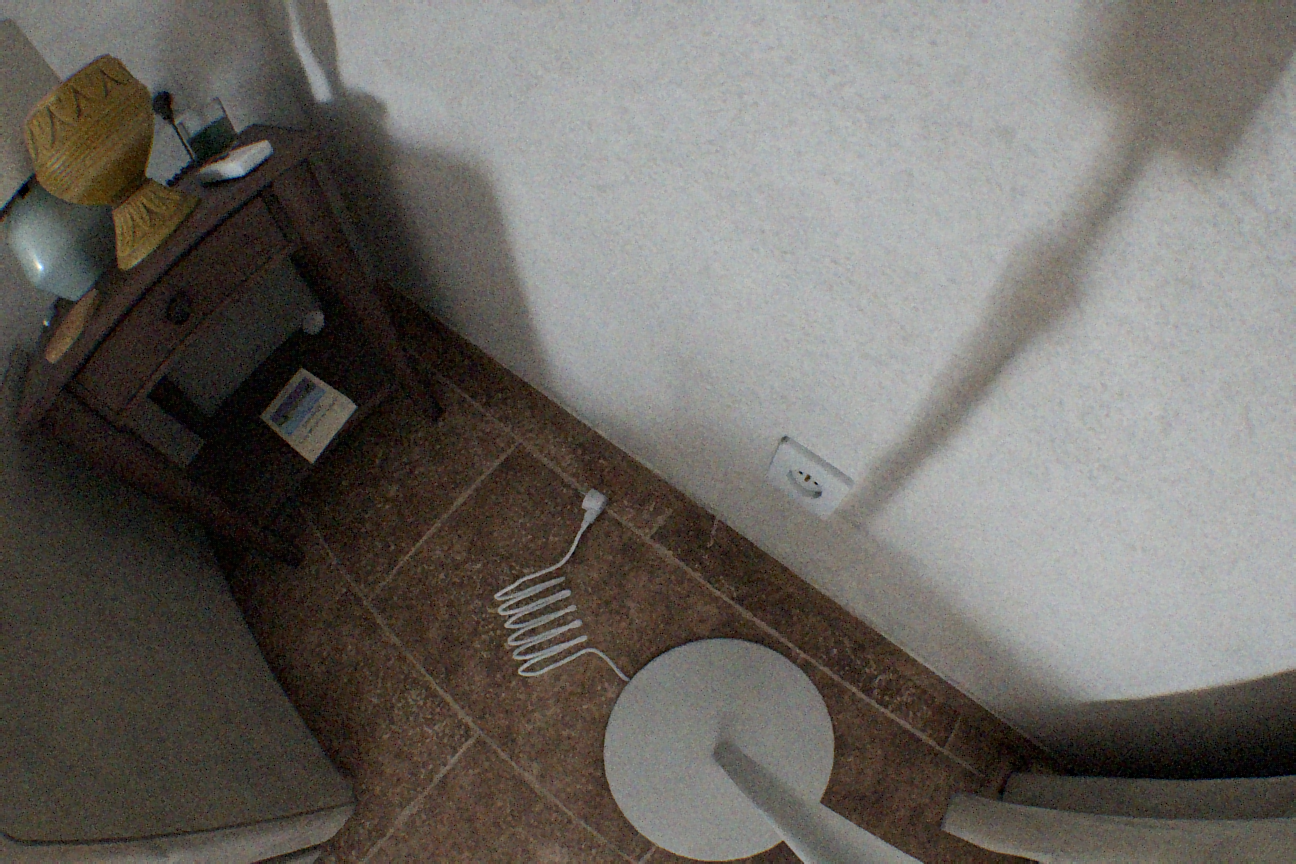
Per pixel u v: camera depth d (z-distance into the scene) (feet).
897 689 2.092
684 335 1.376
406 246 2.275
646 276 1.270
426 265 2.296
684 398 1.658
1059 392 0.688
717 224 0.966
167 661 1.067
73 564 0.793
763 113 0.676
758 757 1.854
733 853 1.703
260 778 1.105
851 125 0.599
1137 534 0.717
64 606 0.658
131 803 0.505
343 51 1.087
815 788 1.835
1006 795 1.633
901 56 0.451
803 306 0.999
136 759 0.629
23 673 0.366
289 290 2.458
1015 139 0.441
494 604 2.262
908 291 0.787
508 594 2.288
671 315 1.340
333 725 1.906
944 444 1.005
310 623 2.143
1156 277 0.412
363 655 2.094
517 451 2.658
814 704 2.016
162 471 1.237
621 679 2.121
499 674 2.106
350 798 1.505
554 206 1.256
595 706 2.059
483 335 2.541
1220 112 0.178
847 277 0.860
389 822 1.712
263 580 2.230
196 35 0.809
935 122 0.506
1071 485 0.796
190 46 0.828
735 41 0.577
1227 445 0.443
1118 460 0.665
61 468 0.915
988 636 1.426
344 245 1.533
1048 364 0.670
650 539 2.440
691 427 1.786
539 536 2.432
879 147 0.601
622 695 2.038
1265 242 0.228
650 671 2.087
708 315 1.237
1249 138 0.164
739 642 2.157
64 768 0.354
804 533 1.821
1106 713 1.168
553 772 1.908
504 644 2.174
